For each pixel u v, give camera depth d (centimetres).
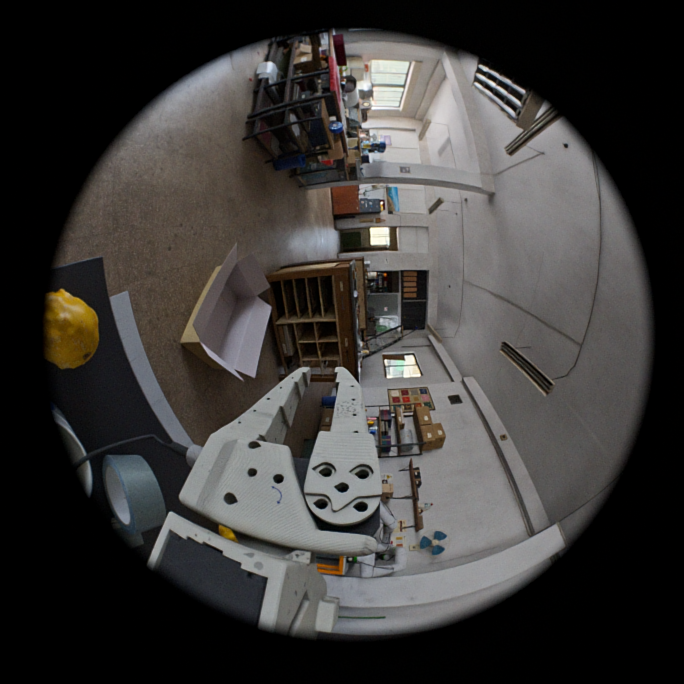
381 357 706.0
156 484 9.8
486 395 390.5
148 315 65.6
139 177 39.4
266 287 148.3
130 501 5.9
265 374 193.2
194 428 90.2
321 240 462.2
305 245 335.5
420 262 696.6
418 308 768.0
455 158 359.5
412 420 384.7
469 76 124.5
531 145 120.1
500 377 338.1
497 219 286.5
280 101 120.2
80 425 6.0
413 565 130.7
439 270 689.2
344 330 193.9
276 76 89.0
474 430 327.8
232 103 74.5
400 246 687.7
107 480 6.4
